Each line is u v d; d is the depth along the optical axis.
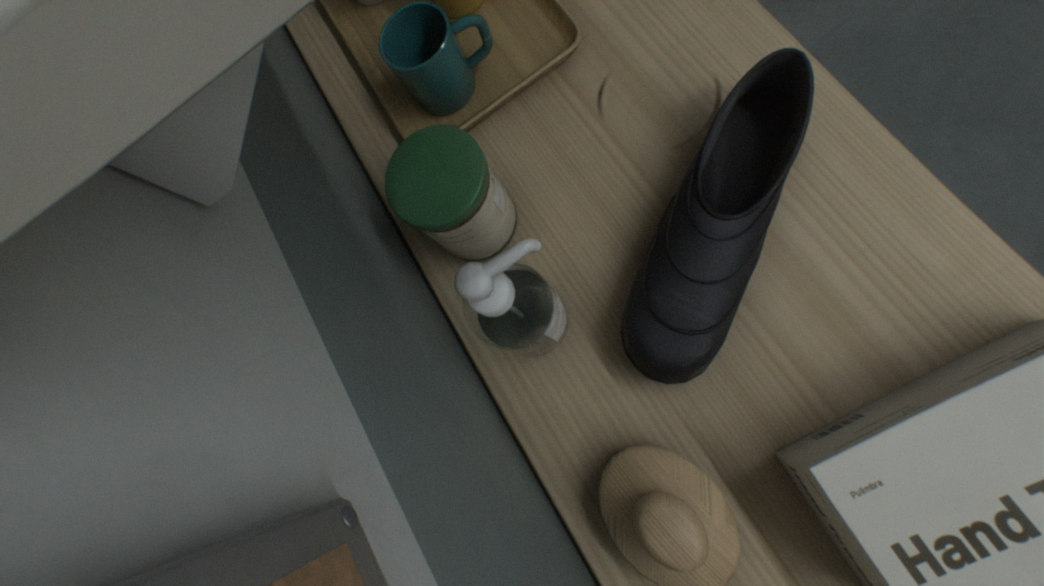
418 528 0.237
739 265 0.385
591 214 0.486
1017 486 0.302
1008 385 0.311
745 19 0.484
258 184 0.302
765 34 0.477
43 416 0.121
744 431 0.418
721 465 0.417
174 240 0.201
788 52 0.383
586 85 0.513
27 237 0.145
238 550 0.124
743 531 0.404
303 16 0.628
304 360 0.235
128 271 0.170
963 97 1.206
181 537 0.133
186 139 0.198
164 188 0.216
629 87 0.501
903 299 0.407
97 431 0.130
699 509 0.373
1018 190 1.143
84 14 0.053
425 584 0.216
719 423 0.424
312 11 0.625
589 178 0.493
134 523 0.124
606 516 0.398
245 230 0.256
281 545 0.137
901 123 1.228
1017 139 1.163
